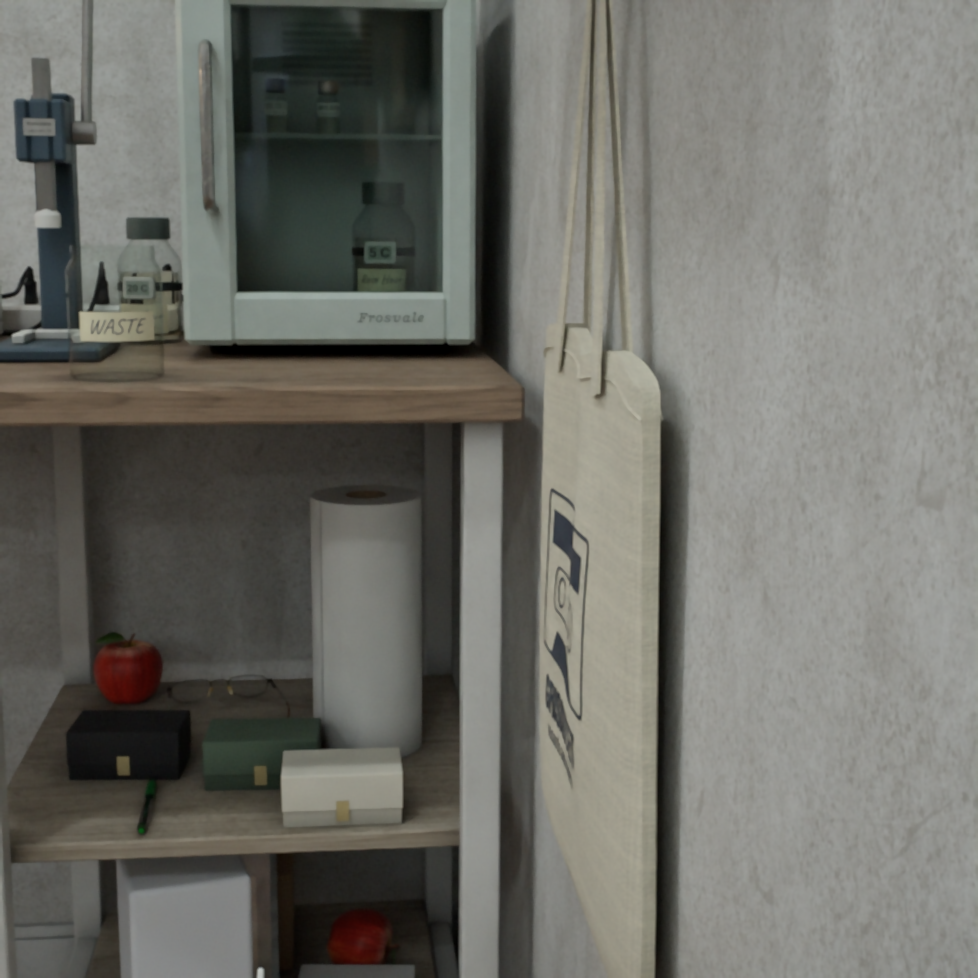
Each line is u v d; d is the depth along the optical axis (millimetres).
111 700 1792
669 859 860
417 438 1947
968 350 450
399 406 1298
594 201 1073
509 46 1551
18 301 1863
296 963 1838
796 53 610
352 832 1437
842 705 565
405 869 2051
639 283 922
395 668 1608
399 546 1588
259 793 1531
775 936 655
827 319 577
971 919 453
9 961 1386
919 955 494
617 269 991
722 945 745
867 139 532
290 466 1936
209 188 1444
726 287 722
